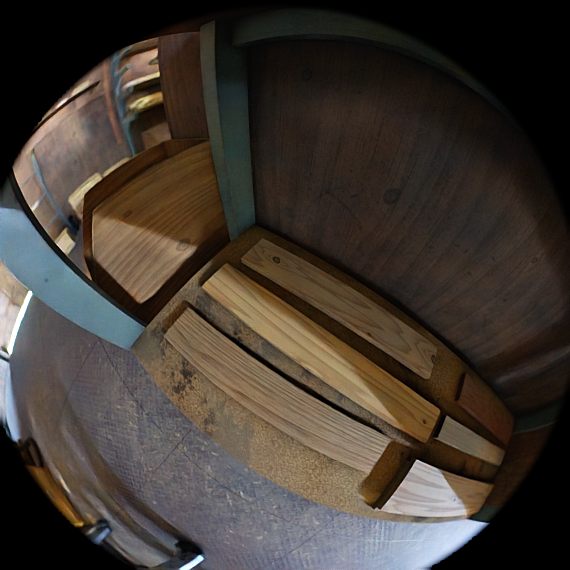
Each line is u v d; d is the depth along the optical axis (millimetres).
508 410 247
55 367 480
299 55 106
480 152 87
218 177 369
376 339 380
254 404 320
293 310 406
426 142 150
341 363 358
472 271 242
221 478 417
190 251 540
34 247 81
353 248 436
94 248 256
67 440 313
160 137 1170
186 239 497
